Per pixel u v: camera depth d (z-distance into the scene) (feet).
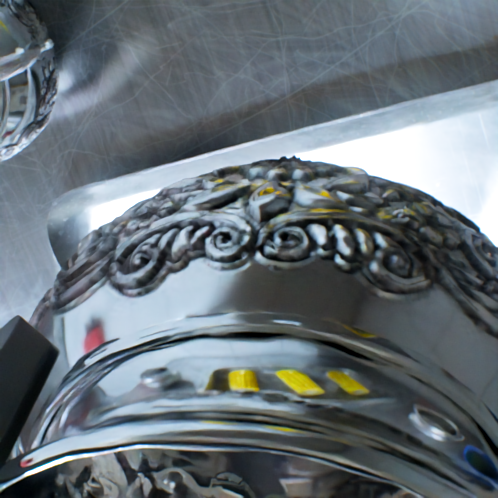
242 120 1.242
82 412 0.342
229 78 1.221
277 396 0.297
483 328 0.332
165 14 1.214
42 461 0.274
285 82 1.192
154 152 1.320
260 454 0.537
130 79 1.281
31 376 0.330
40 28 1.208
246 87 1.218
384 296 0.329
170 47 1.234
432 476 0.249
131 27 1.243
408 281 0.331
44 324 0.403
